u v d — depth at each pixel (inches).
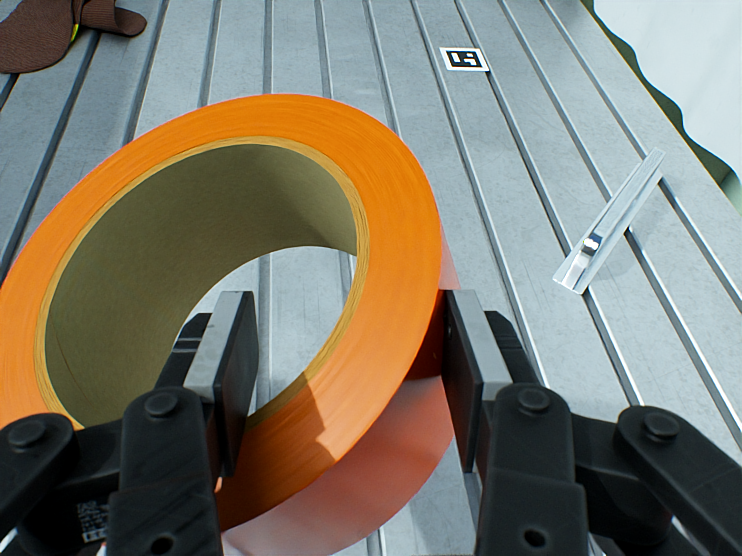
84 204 6.91
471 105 23.10
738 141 21.36
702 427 14.46
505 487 2.83
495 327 4.86
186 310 8.35
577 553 2.51
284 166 6.79
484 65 25.25
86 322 6.68
